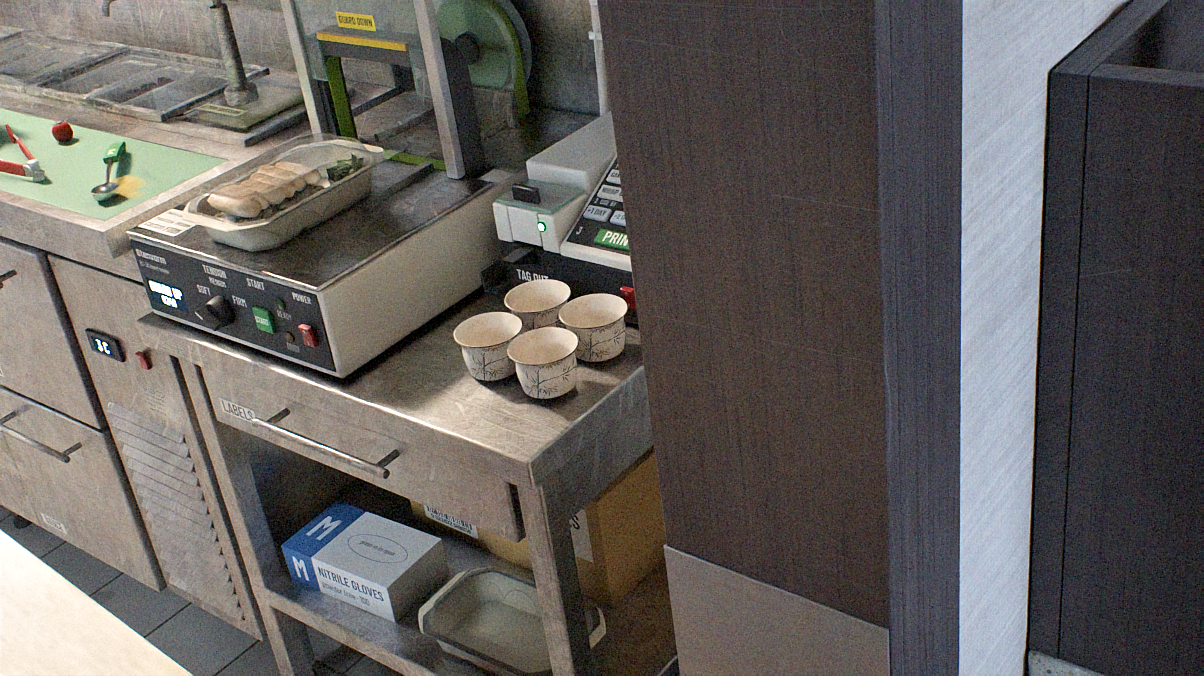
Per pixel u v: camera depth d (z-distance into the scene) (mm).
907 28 538
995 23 642
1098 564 835
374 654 1891
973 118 646
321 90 1852
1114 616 846
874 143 542
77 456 2231
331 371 1585
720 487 696
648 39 589
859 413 614
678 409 688
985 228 688
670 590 760
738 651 747
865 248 569
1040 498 839
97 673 866
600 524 1809
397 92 2099
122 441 2095
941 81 575
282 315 1590
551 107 1930
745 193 595
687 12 570
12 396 2287
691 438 692
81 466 2241
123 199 1834
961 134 603
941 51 568
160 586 2284
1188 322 724
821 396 623
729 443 676
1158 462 776
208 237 1683
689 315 652
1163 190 699
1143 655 846
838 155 556
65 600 937
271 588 2014
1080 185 727
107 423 2133
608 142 1711
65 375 2108
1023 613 884
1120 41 733
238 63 2018
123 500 2196
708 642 760
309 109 1862
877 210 556
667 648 1794
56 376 2132
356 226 1653
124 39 2507
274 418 1704
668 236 636
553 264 1645
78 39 2495
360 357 1594
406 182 1739
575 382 1505
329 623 1934
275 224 1607
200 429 1952
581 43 1838
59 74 2310
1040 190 740
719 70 573
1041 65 701
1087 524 826
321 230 1656
